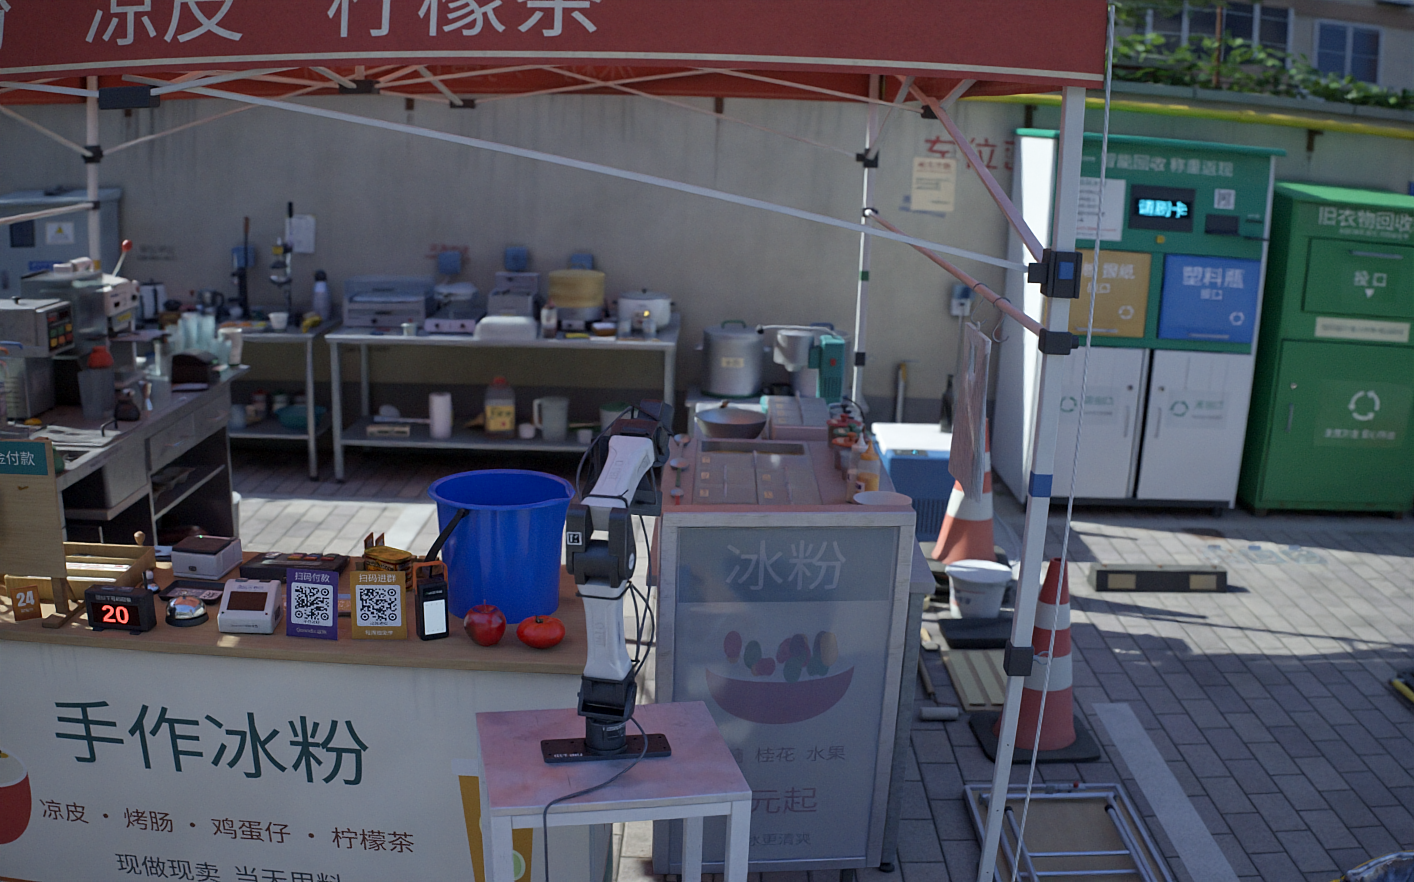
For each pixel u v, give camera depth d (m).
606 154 6.595
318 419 6.554
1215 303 5.972
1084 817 3.466
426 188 6.637
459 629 2.520
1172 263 5.919
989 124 6.552
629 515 1.989
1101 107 6.423
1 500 2.361
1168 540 5.969
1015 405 6.453
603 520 2.019
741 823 2.051
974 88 2.968
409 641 2.451
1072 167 2.020
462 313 6.579
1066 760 3.819
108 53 1.939
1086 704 4.227
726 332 6.501
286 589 2.430
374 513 6.002
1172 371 6.069
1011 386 6.555
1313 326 6.061
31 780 2.493
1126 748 3.912
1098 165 5.808
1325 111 6.477
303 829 2.516
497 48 1.942
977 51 1.941
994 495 6.625
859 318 5.011
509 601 2.541
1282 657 4.616
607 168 2.031
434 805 2.496
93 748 2.468
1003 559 5.232
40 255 6.400
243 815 2.508
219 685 2.423
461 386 6.935
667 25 1.939
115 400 4.433
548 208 6.673
